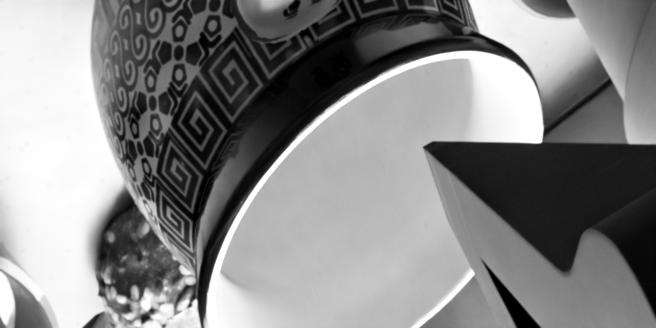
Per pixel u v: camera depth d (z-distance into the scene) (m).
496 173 0.096
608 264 0.054
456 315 0.372
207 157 0.182
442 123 0.239
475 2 0.326
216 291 0.193
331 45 0.175
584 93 0.402
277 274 0.235
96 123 0.270
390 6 0.183
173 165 0.188
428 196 0.236
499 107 0.209
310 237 0.248
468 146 0.110
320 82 0.167
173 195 0.191
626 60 0.240
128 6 0.195
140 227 0.291
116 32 0.198
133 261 0.291
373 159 0.256
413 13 0.184
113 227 0.294
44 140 0.263
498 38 0.345
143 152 0.194
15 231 0.277
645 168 0.076
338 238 0.246
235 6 0.180
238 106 0.178
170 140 0.187
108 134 0.210
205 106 0.181
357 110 0.264
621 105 0.399
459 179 0.100
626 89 0.234
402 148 0.251
